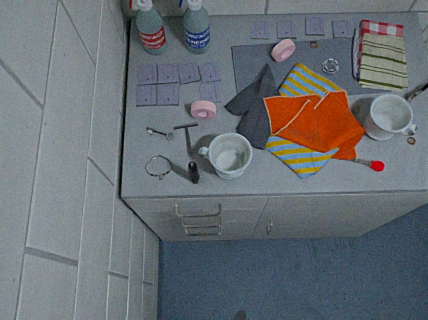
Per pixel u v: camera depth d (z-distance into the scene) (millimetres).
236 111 1120
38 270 612
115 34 1115
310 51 1209
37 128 620
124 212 1172
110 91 1049
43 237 632
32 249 602
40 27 639
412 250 1908
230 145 1052
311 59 1200
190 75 1175
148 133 1123
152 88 1161
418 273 1874
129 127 1129
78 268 790
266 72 1149
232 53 1206
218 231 1608
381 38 1189
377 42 1188
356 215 1374
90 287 853
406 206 1260
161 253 1875
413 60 1202
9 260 529
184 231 1589
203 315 1812
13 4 555
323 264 1886
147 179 1080
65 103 737
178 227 1503
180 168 1090
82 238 811
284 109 1111
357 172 1087
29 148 592
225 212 1276
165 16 1253
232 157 1077
